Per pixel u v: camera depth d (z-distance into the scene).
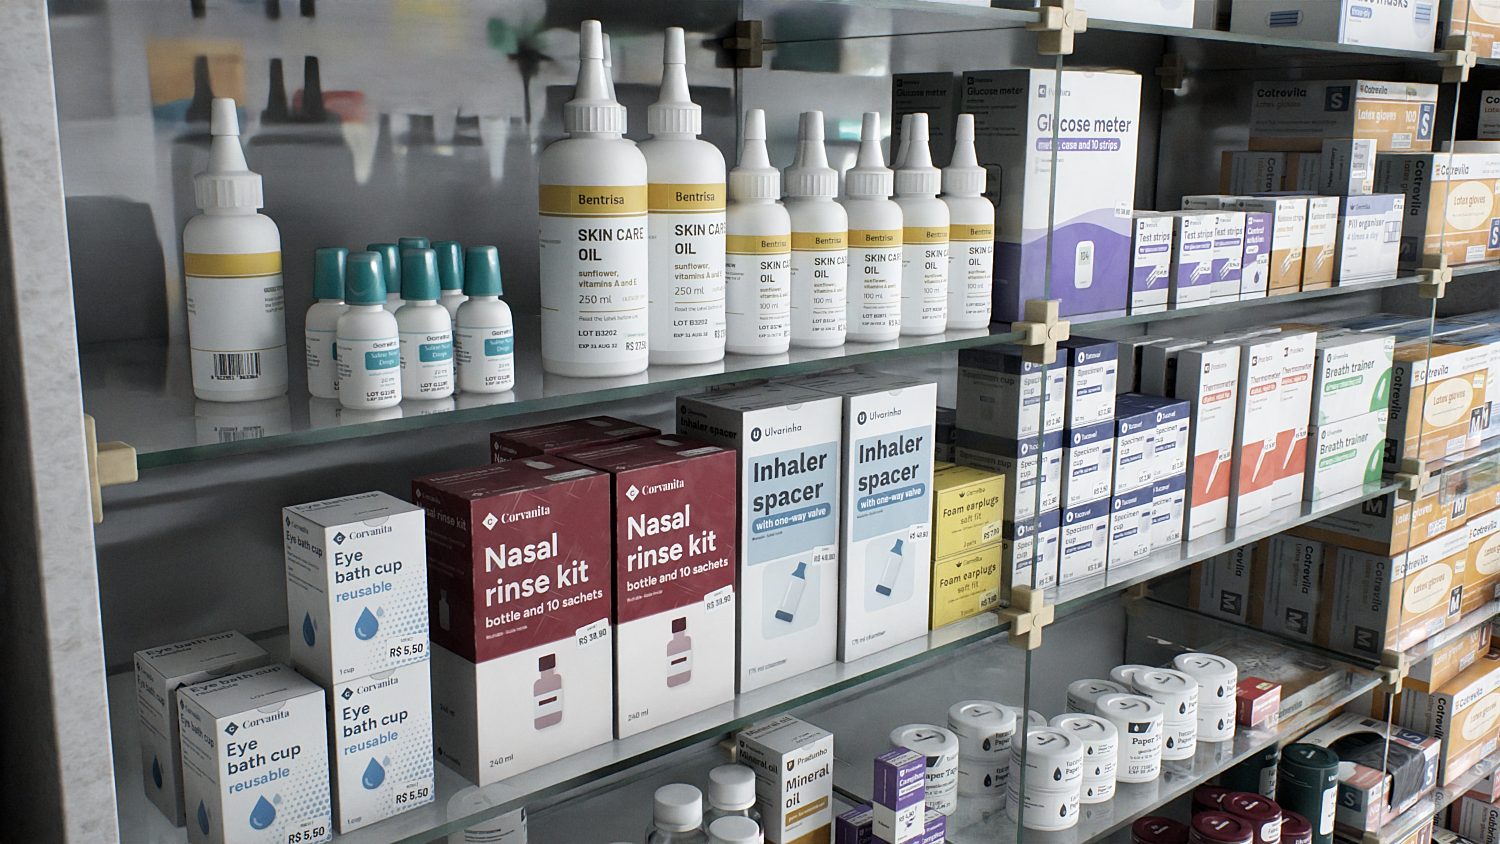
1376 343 1.303
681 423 0.828
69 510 0.510
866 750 1.352
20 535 0.520
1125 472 1.048
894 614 0.891
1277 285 1.172
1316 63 1.449
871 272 0.836
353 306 0.625
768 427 0.798
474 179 0.969
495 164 0.979
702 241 0.746
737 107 1.118
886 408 0.855
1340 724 1.607
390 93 0.918
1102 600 1.594
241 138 0.857
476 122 0.964
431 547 0.703
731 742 1.207
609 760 1.134
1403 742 1.561
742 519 0.796
